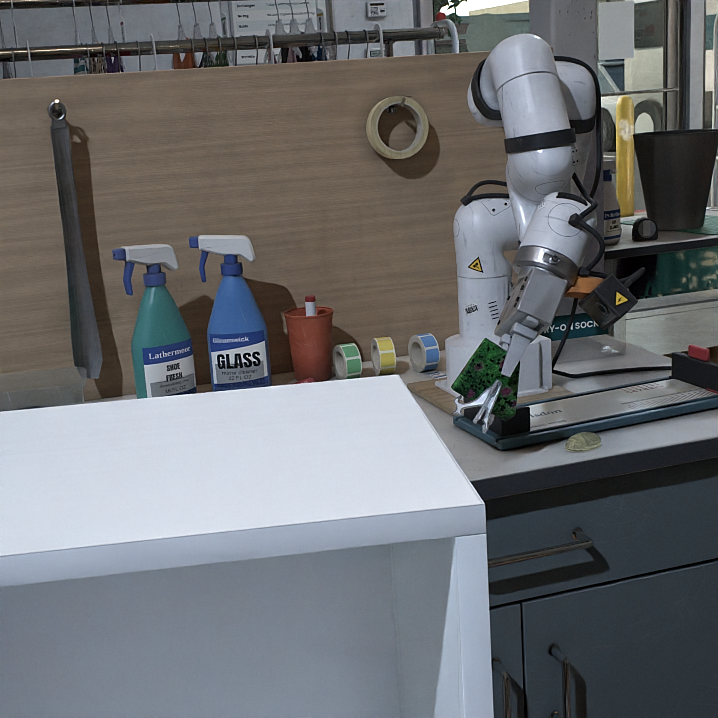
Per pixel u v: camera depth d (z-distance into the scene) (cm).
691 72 766.3
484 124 151.8
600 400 158.7
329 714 88.5
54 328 178.0
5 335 175.9
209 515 59.0
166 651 85.6
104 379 182.1
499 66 141.7
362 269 192.2
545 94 139.0
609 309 134.3
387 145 189.2
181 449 70.1
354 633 87.2
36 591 83.2
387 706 89.0
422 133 186.7
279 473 64.7
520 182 141.0
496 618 143.8
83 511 60.7
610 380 174.0
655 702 154.6
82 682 85.3
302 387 82.5
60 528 58.6
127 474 66.2
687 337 558.7
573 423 149.6
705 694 157.1
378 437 70.0
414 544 73.2
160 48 277.8
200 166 180.0
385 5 687.3
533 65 139.7
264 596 85.6
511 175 142.3
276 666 87.0
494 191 197.0
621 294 134.3
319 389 81.7
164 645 85.5
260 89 180.6
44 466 68.6
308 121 184.1
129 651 85.2
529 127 138.0
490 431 148.3
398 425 72.1
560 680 148.8
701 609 153.8
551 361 167.1
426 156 191.7
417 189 192.4
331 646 87.2
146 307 168.6
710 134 352.2
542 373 167.0
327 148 186.0
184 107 177.4
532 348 164.4
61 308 177.7
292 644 86.8
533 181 138.8
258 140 182.1
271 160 183.5
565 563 145.4
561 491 143.0
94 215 176.4
